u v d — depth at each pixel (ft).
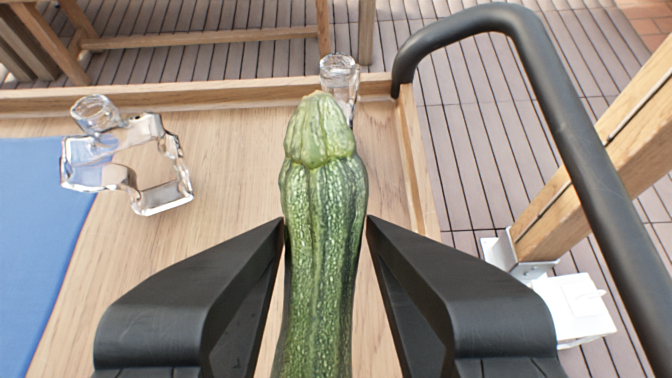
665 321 0.617
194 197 1.205
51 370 0.959
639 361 3.609
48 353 0.980
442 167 4.799
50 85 5.859
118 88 1.354
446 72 5.672
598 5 6.319
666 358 0.602
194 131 1.346
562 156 0.840
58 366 0.963
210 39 5.624
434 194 4.602
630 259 0.676
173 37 5.638
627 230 0.696
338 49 6.033
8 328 1.015
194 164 1.272
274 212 1.165
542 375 0.223
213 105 1.400
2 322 1.024
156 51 6.183
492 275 0.275
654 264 0.659
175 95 1.361
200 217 1.166
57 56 5.293
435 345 0.347
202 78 5.813
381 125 1.326
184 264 0.307
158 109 1.403
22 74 5.786
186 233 1.140
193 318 0.231
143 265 1.093
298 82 1.335
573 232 3.061
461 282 0.266
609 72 5.529
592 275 4.020
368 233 0.466
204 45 6.212
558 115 0.859
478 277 0.273
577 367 3.581
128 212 1.186
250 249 0.346
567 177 2.788
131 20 6.631
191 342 0.226
